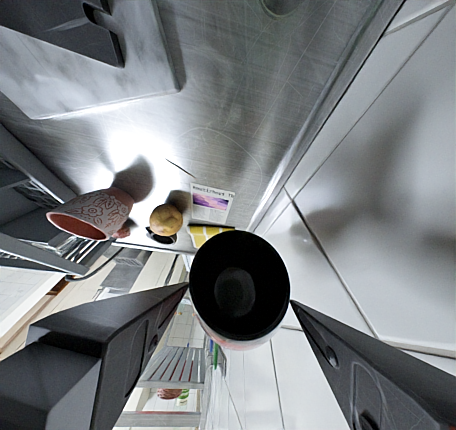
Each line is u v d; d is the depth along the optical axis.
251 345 0.055
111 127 0.156
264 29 0.095
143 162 0.190
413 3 0.077
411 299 0.059
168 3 0.090
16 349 1.916
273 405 0.139
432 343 0.052
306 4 0.087
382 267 0.071
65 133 0.165
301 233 0.141
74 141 0.173
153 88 0.115
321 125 0.131
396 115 0.076
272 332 0.055
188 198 0.244
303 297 0.123
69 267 0.270
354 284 0.083
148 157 0.183
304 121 0.137
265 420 0.148
